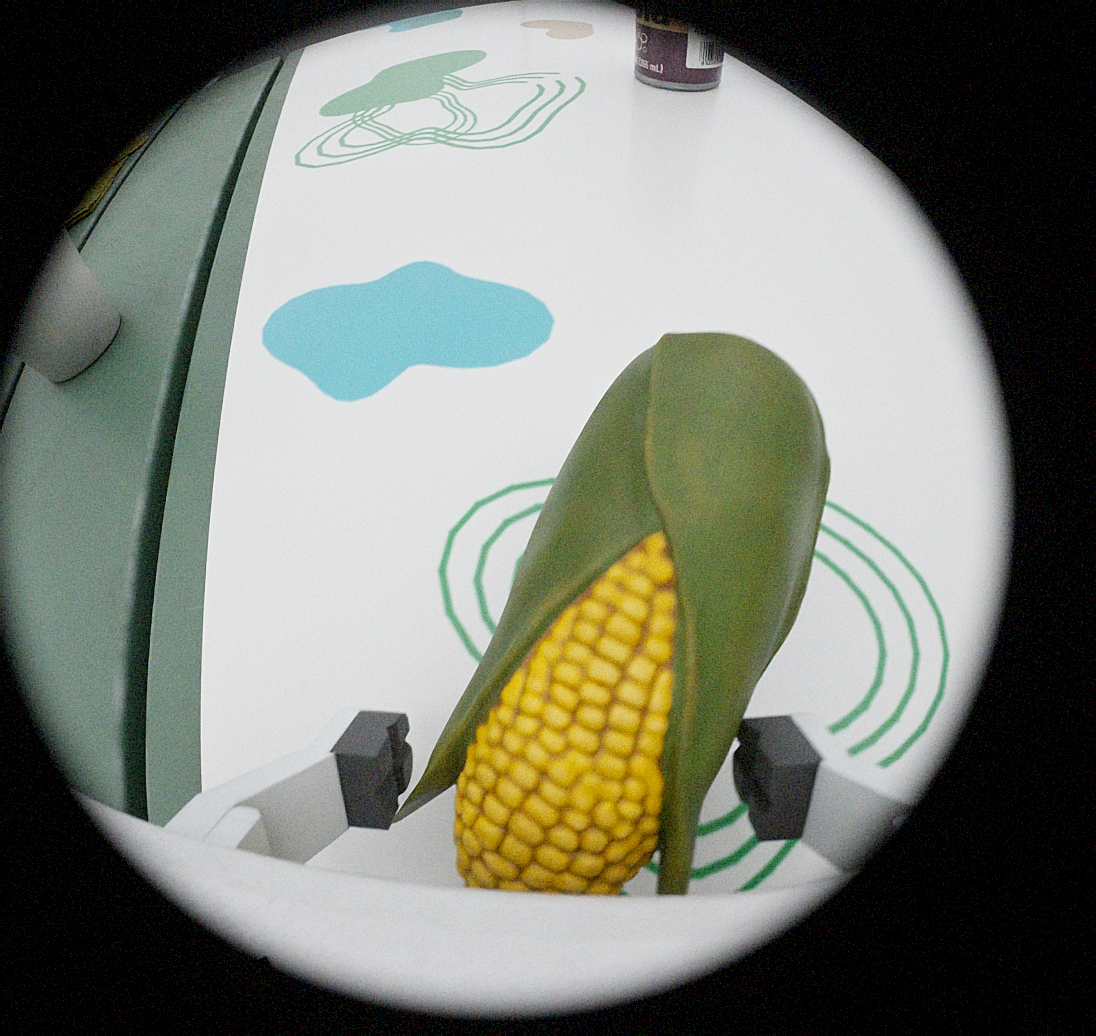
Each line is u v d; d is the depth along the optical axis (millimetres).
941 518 127
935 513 128
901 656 112
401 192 239
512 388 168
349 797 81
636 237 199
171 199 291
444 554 142
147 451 180
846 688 111
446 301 193
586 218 209
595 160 233
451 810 111
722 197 208
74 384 209
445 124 275
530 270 196
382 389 175
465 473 154
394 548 145
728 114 250
